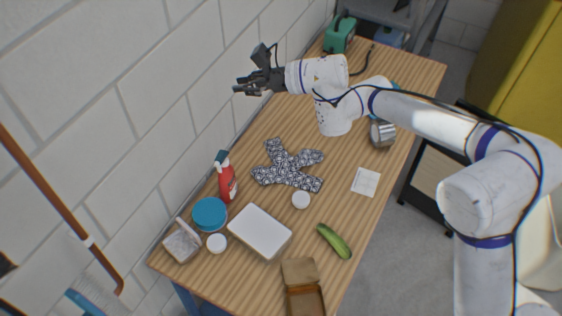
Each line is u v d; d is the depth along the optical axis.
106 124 1.078
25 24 0.782
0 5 0.728
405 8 2.308
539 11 2.111
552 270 2.149
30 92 0.845
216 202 1.575
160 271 1.471
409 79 2.051
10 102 0.816
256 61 1.229
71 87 0.932
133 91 1.120
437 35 3.621
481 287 0.897
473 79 3.135
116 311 1.182
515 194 0.785
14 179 0.892
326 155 1.773
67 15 0.853
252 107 1.868
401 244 2.522
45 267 1.078
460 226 0.829
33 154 0.912
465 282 0.919
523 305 1.182
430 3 2.339
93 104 1.012
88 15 0.899
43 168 0.950
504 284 0.893
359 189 1.675
